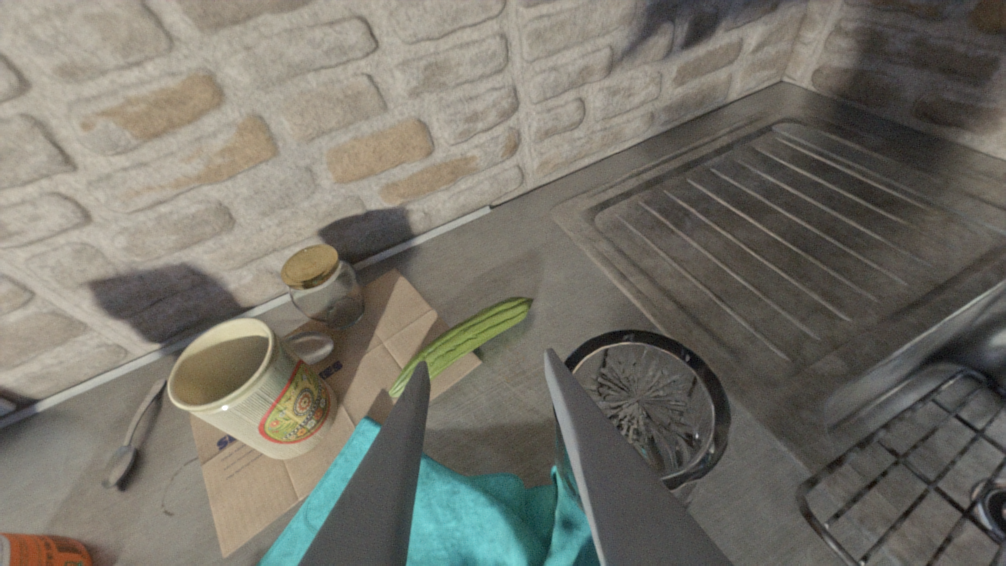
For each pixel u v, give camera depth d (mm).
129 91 368
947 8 535
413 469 127
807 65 717
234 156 437
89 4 324
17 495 443
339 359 492
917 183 543
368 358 486
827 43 673
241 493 404
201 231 471
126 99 369
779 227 534
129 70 360
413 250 605
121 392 514
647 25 565
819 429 367
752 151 643
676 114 697
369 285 565
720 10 604
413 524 355
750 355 428
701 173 627
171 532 394
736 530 330
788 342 431
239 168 448
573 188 643
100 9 327
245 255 515
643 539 91
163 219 447
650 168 642
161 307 514
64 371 507
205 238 480
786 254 505
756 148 645
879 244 494
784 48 717
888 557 304
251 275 538
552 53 528
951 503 339
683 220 568
